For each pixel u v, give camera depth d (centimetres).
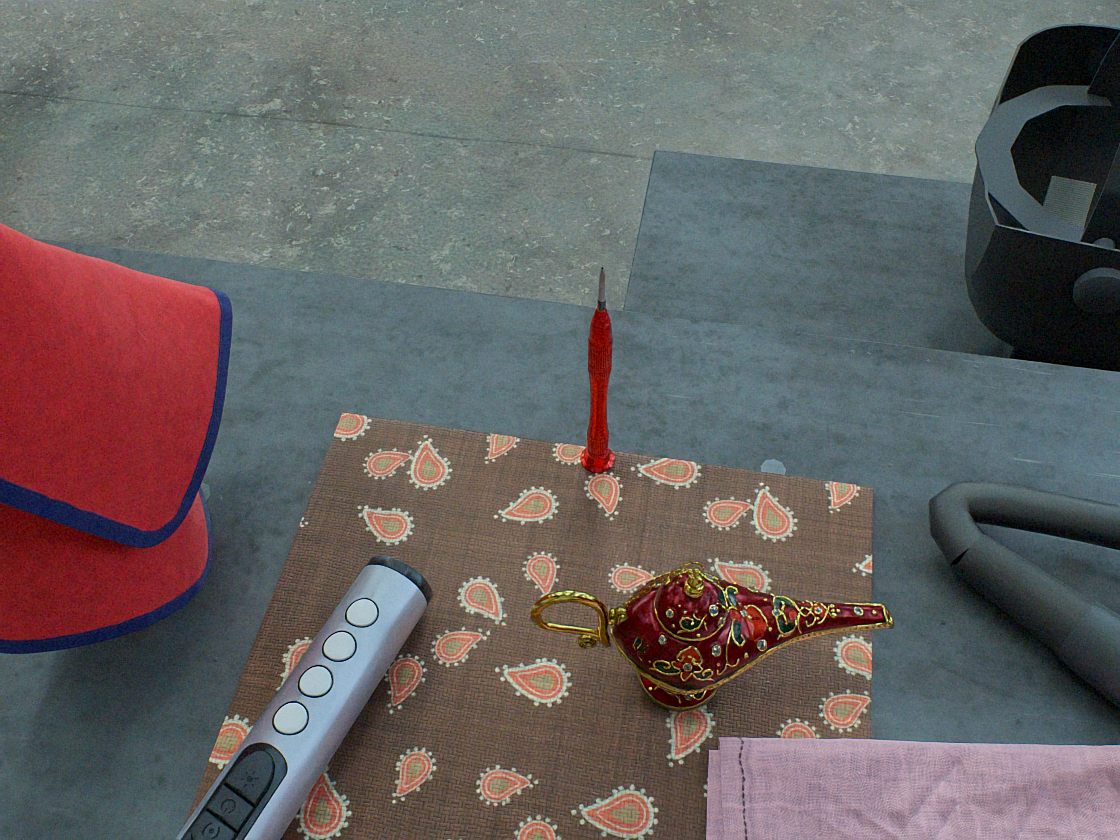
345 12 211.6
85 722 43.0
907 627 45.2
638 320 55.9
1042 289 62.8
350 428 51.6
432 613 45.6
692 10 210.8
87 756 42.2
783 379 53.4
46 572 38.6
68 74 200.2
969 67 198.5
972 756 40.8
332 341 55.2
